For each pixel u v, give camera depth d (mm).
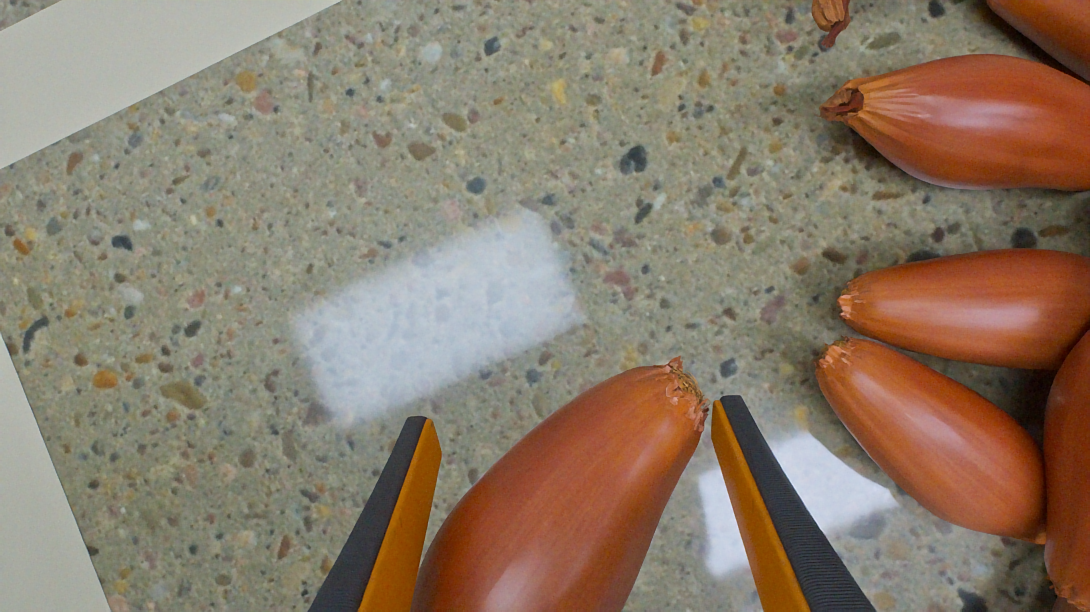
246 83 167
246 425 165
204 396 166
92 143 171
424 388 161
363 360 163
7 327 171
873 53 154
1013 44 151
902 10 154
